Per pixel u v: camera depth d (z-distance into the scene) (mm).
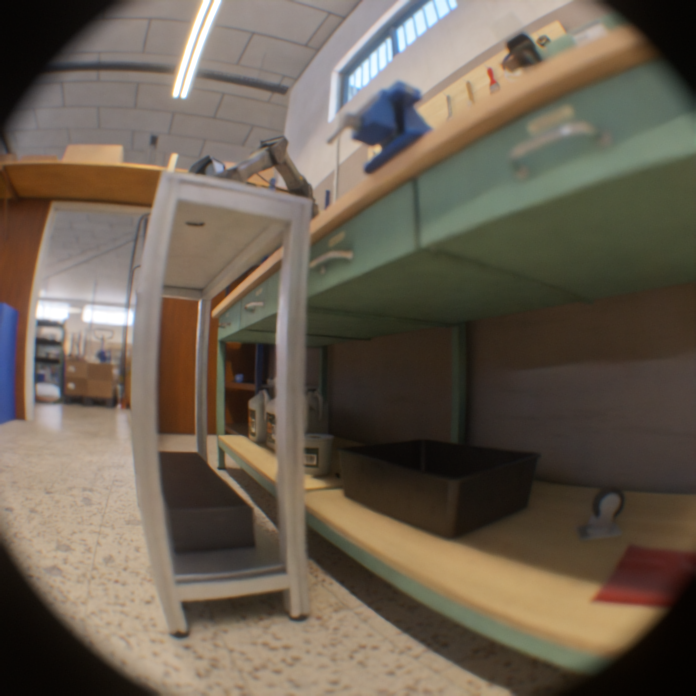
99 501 1102
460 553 602
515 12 1125
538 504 827
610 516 559
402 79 1926
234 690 354
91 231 7850
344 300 1003
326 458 1270
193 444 2658
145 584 641
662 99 224
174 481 832
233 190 641
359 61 2739
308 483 1134
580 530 602
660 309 781
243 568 605
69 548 667
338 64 2825
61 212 6426
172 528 620
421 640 548
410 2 2002
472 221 491
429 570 542
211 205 617
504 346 1289
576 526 628
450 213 530
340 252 769
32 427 2075
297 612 616
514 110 403
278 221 706
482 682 382
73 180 2304
